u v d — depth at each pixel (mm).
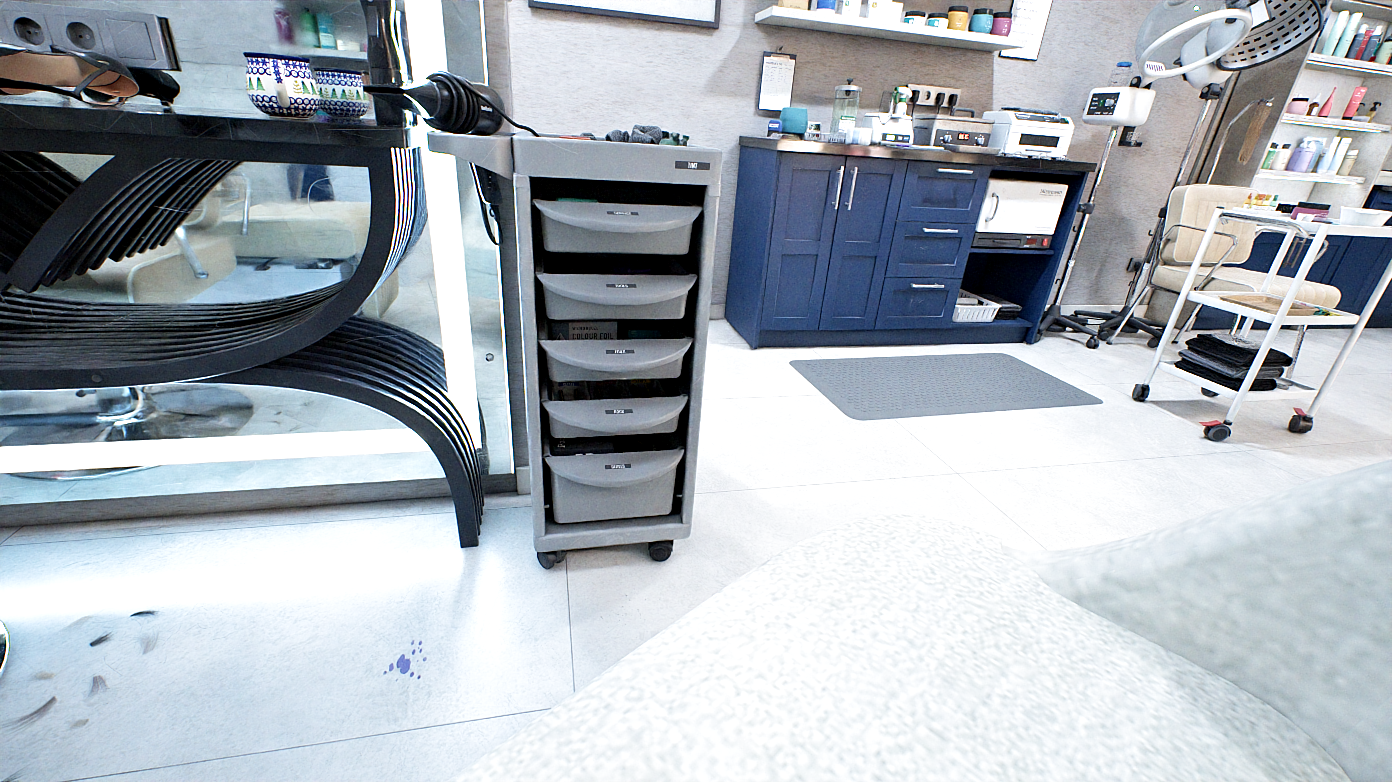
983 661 578
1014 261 3152
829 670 556
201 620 1122
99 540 1300
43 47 960
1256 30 2797
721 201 2887
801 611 630
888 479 1765
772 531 1497
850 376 2485
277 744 917
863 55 2751
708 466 1764
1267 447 2147
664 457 1208
